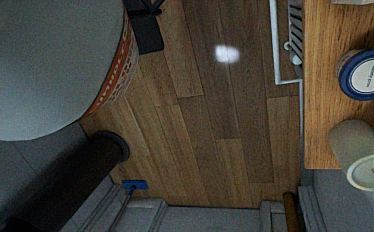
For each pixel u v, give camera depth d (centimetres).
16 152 116.2
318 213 122.2
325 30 25.6
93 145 145.4
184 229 160.3
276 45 42.1
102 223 157.0
